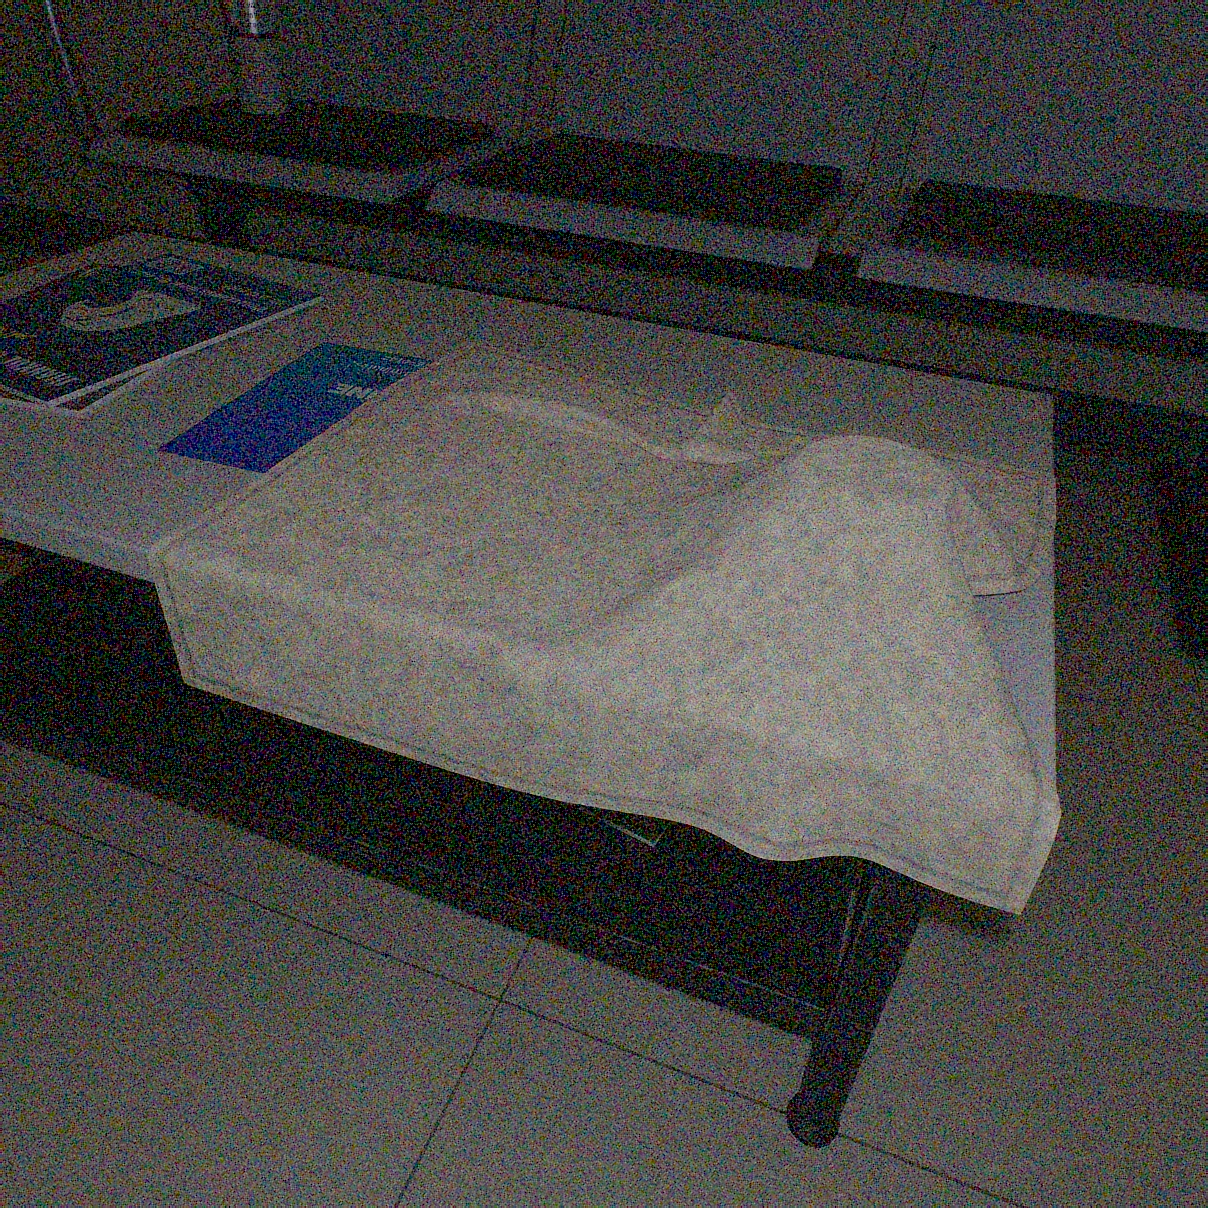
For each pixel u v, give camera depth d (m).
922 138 1.316
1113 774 1.010
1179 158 1.227
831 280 1.283
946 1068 0.745
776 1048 0.752
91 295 0.834
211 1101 0.701
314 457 0.632
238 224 1.635
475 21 1.474
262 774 0.750
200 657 0.574
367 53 1.542
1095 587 1.292
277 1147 0.678
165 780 0.755
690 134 1.412
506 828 0.717
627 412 0.708
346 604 0.506
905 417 0.728
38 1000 0.758
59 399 0.673
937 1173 0.683
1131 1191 0.679
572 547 0.556
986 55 1.269
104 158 1.331
